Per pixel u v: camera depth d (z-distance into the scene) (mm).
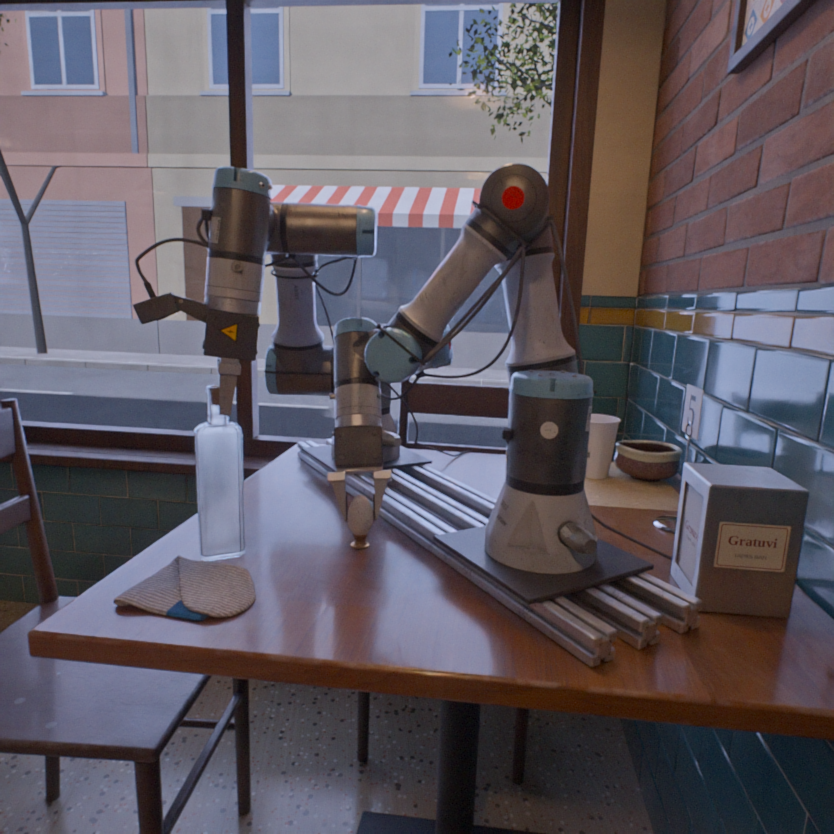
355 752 1447
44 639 564
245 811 1262
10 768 1362
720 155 1083
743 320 937
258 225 665
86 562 2018
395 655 548
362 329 816
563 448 637
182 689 940
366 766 1405
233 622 593
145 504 1953
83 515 1986
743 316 938
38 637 564
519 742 1346
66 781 1331
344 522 869
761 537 624
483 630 595
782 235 832
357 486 964
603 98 1580
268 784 1343
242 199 649
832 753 643
